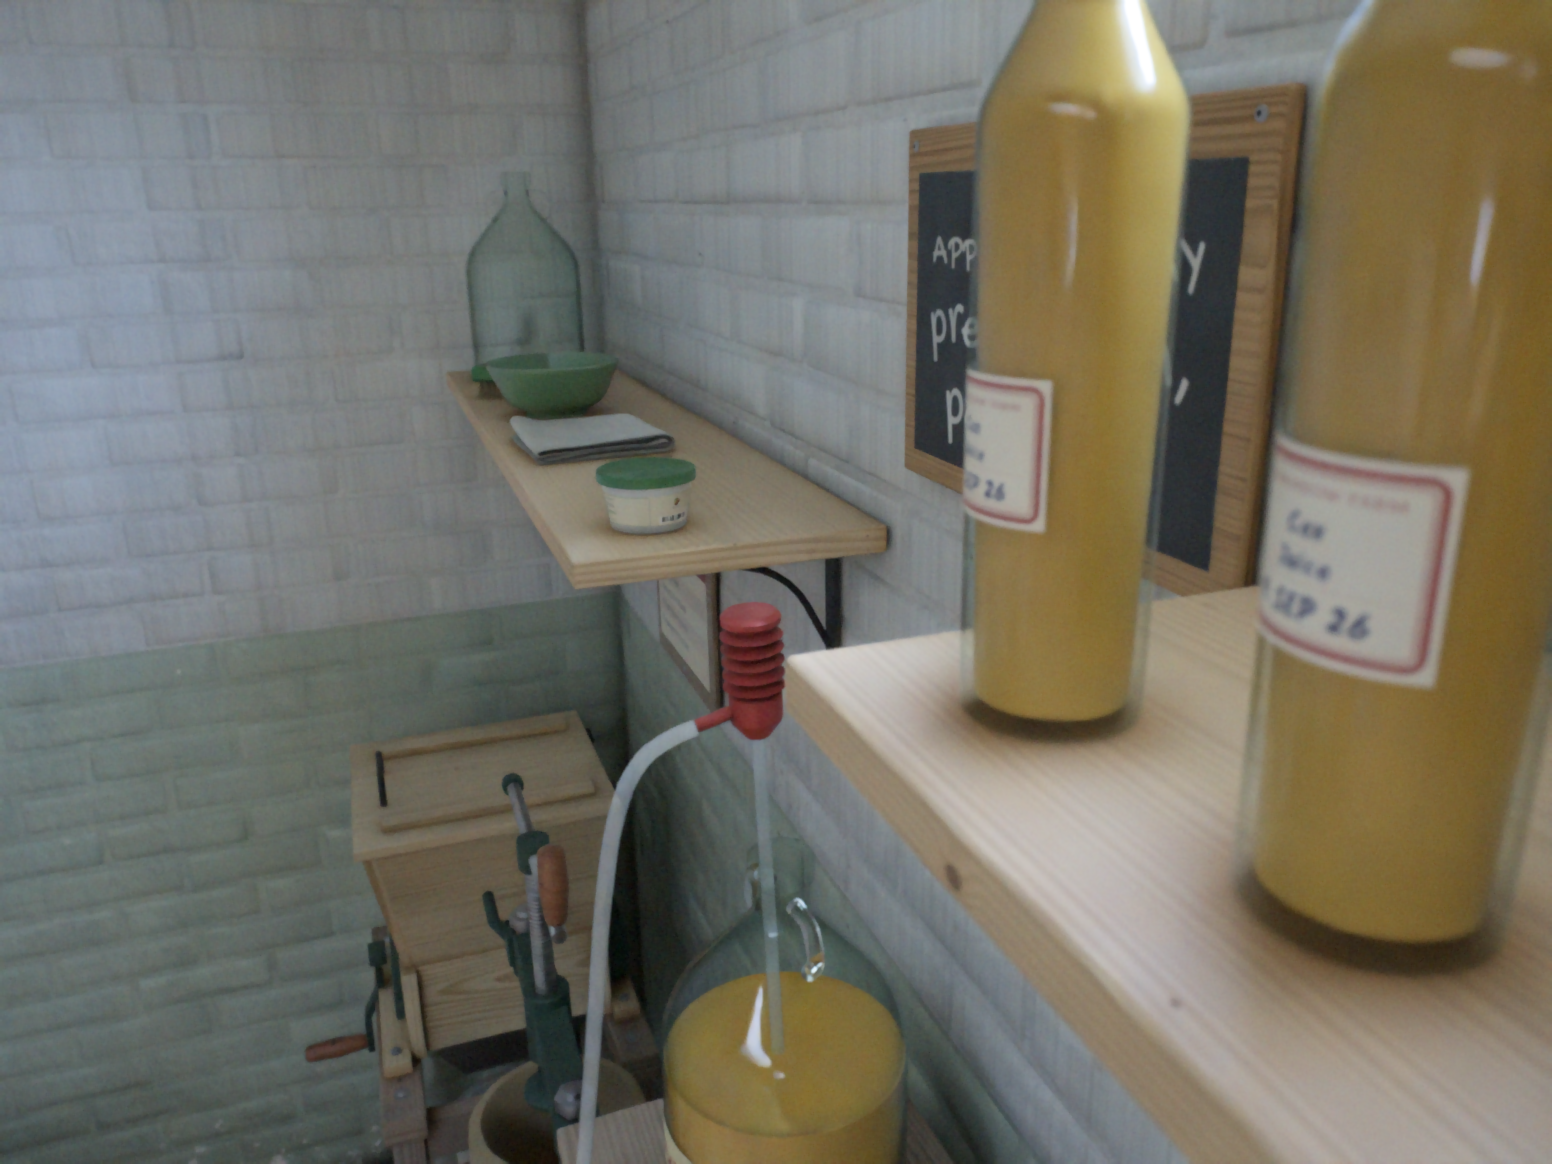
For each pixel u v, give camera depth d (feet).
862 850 3.830
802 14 3.473
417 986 5.711
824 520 3.334
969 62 2.602
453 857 5.477
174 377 6.047
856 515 3.379
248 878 6.915
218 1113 7.261
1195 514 1.990
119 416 6.010
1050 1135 2.839
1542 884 0.970
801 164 3.618
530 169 6.338
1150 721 1.279
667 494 3.183
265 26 5.745
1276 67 1.772
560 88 6.274
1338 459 0.788
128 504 6.131
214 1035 7.117
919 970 3.484
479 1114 4.541
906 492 3.190
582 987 6.076
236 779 6.722
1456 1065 0.773
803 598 3.681
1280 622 0.858
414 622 6.814
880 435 3.287
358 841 5.354
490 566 6.882
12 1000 6.652
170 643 6.401
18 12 5.410
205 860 6.792
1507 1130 0.719
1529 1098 0.744
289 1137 7.468
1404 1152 0.704
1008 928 0.998
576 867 5.770
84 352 5.880
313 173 5.993
